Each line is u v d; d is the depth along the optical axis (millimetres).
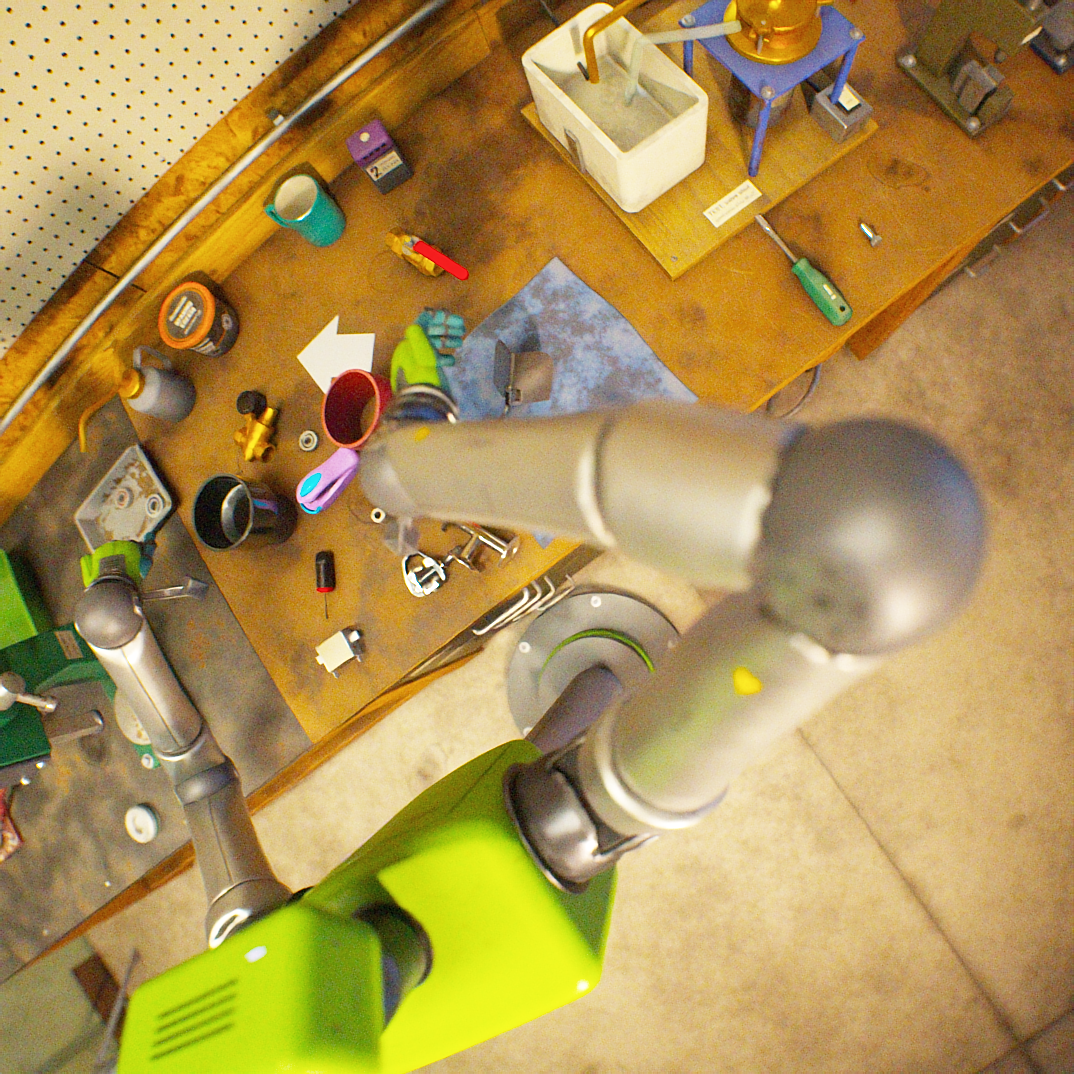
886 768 1615
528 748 654
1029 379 1584
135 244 823
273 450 942
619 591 1759
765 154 821
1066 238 1572
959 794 1576
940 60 755
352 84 837
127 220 781
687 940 1685
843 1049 1589
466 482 353
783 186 815
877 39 815
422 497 394
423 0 779
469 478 350
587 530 296
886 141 809
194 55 626
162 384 904
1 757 637
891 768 1613
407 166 902
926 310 1641
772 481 227
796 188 823
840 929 1613
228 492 875
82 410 987
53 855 1012
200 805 756
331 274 946
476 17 836
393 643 903
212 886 632
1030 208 1227
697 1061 1660
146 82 615
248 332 968
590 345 870
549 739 955
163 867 1744
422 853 450
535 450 311
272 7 636
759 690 269
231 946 307
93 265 802
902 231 803
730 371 837
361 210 942
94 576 695
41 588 1031
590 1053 1715
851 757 1633
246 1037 257
